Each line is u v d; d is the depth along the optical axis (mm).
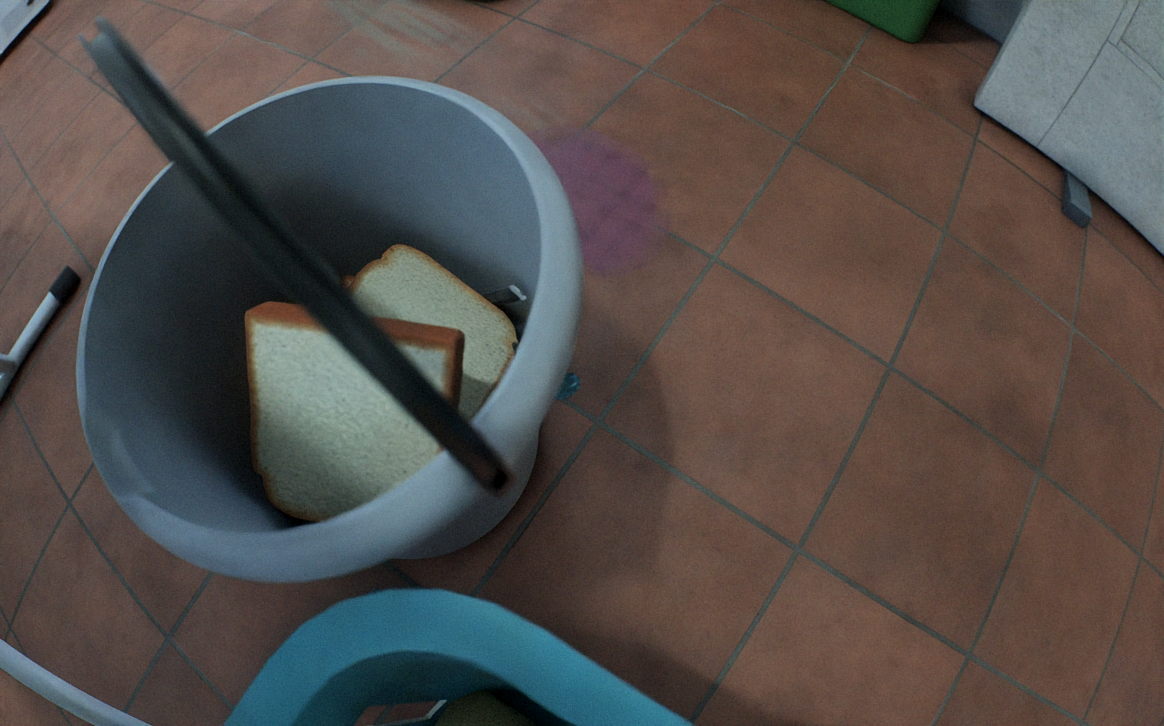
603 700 219
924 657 452
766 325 570
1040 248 616
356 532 229
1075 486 505
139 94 131
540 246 292
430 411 182
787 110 681
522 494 510
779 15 759
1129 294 597
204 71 733
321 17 765
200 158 134
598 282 586
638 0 763
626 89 688
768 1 773
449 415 188
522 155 295
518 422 252
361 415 327
